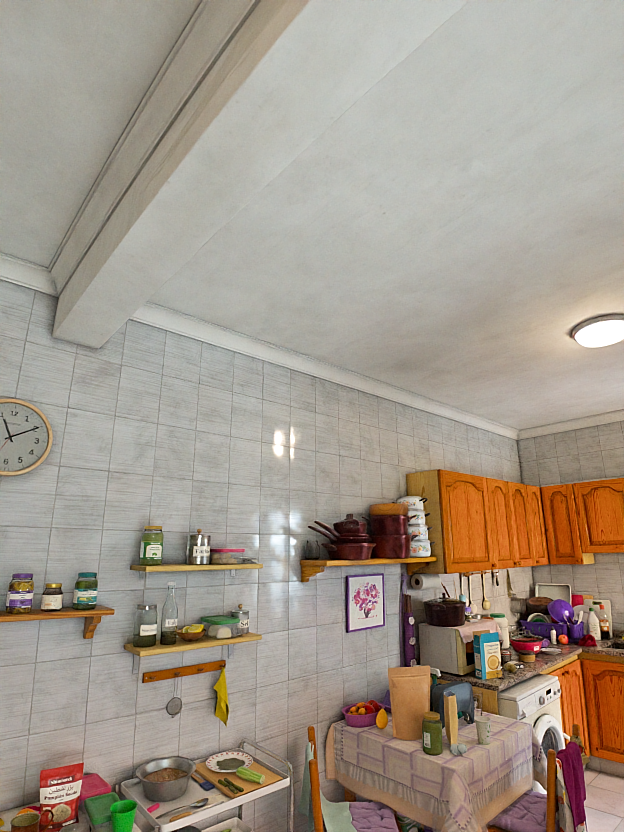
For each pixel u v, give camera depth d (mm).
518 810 1995
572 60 1078
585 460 4235
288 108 925
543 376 3217
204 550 2057
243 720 2148
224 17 952
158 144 1232
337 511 2850
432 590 3314
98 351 2068
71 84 1135
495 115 1239
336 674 2576
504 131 1290
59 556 1789
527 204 1578
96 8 961
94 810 1412
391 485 3249
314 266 1947
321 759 2386
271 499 2537
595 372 3140
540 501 4175
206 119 981
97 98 1178
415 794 2009
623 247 1799
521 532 3801
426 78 1138
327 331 2538
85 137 1297
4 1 932
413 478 3324
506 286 2094
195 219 1250
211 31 987
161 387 2240
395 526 2787
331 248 1828
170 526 2122
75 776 1463
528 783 2213
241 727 2133
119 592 1910
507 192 1525
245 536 2378
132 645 1847
